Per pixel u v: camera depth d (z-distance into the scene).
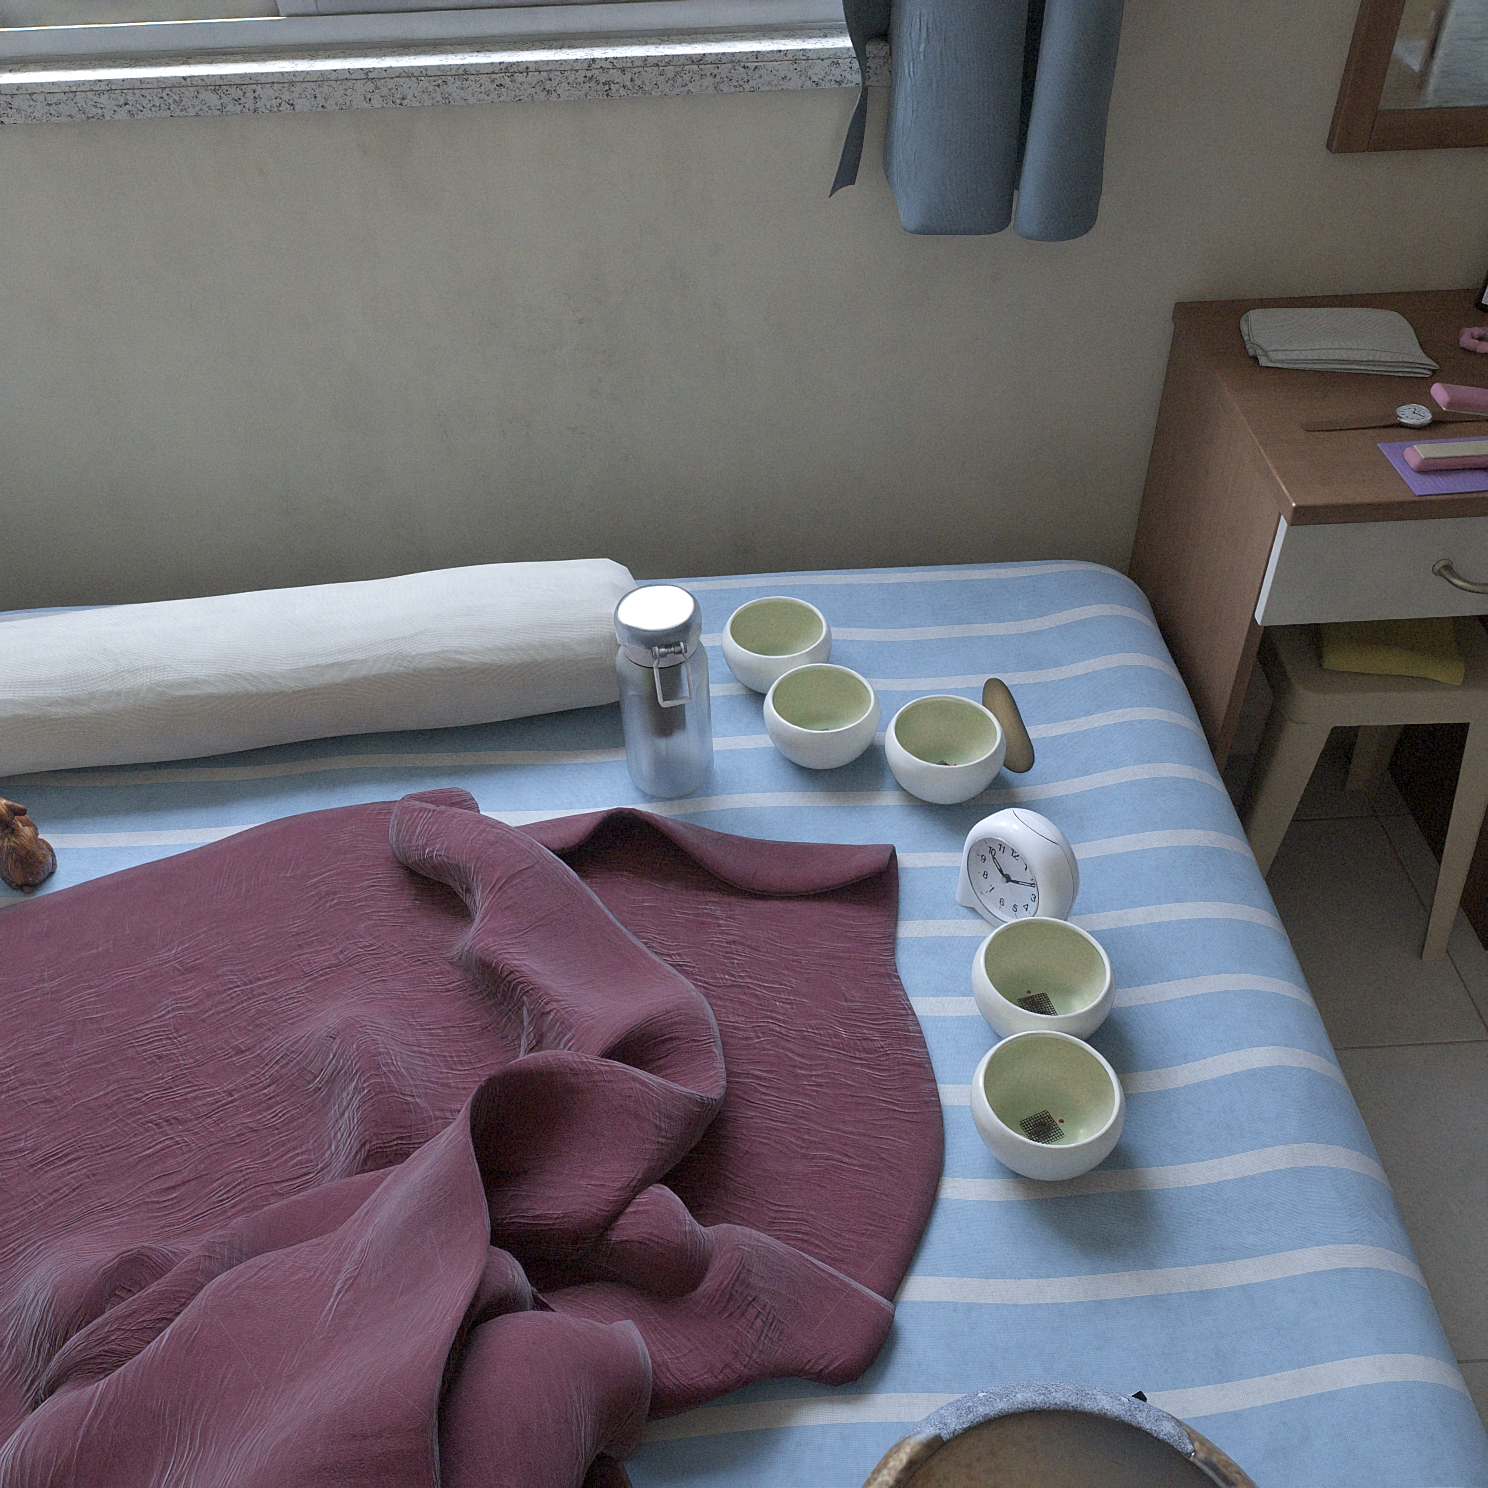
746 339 1.714
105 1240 1.103
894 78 1.457
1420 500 1.380
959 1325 1.061
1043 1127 1.167
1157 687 1.562
